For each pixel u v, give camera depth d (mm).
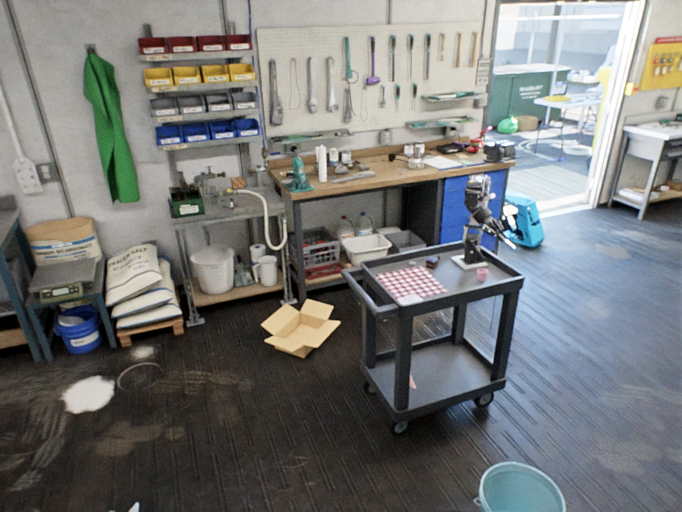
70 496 2195
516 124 8507
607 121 4956
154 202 3495
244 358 3059
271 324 3160
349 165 3708
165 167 3421
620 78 4682
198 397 2752
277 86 3446
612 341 3130
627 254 4236
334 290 3794
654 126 4802
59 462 2366
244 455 2379
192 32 3130
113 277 3149
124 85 3114
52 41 2879
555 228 4780
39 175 3105
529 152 7386
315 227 4001
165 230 3611
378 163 3774
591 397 2682
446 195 3677
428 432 2484
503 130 8530
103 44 2979
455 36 3787
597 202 5214
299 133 3649
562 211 5168
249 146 3579
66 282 2935
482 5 3789
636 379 2804
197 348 3163
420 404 2417
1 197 3099
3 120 2954
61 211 3291
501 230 2093
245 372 2938
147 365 3018
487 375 2599
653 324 3289
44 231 3275
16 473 2314
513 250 4359
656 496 2129
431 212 3883
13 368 3022
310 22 3371
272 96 3463
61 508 2141
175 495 2187
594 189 5205
